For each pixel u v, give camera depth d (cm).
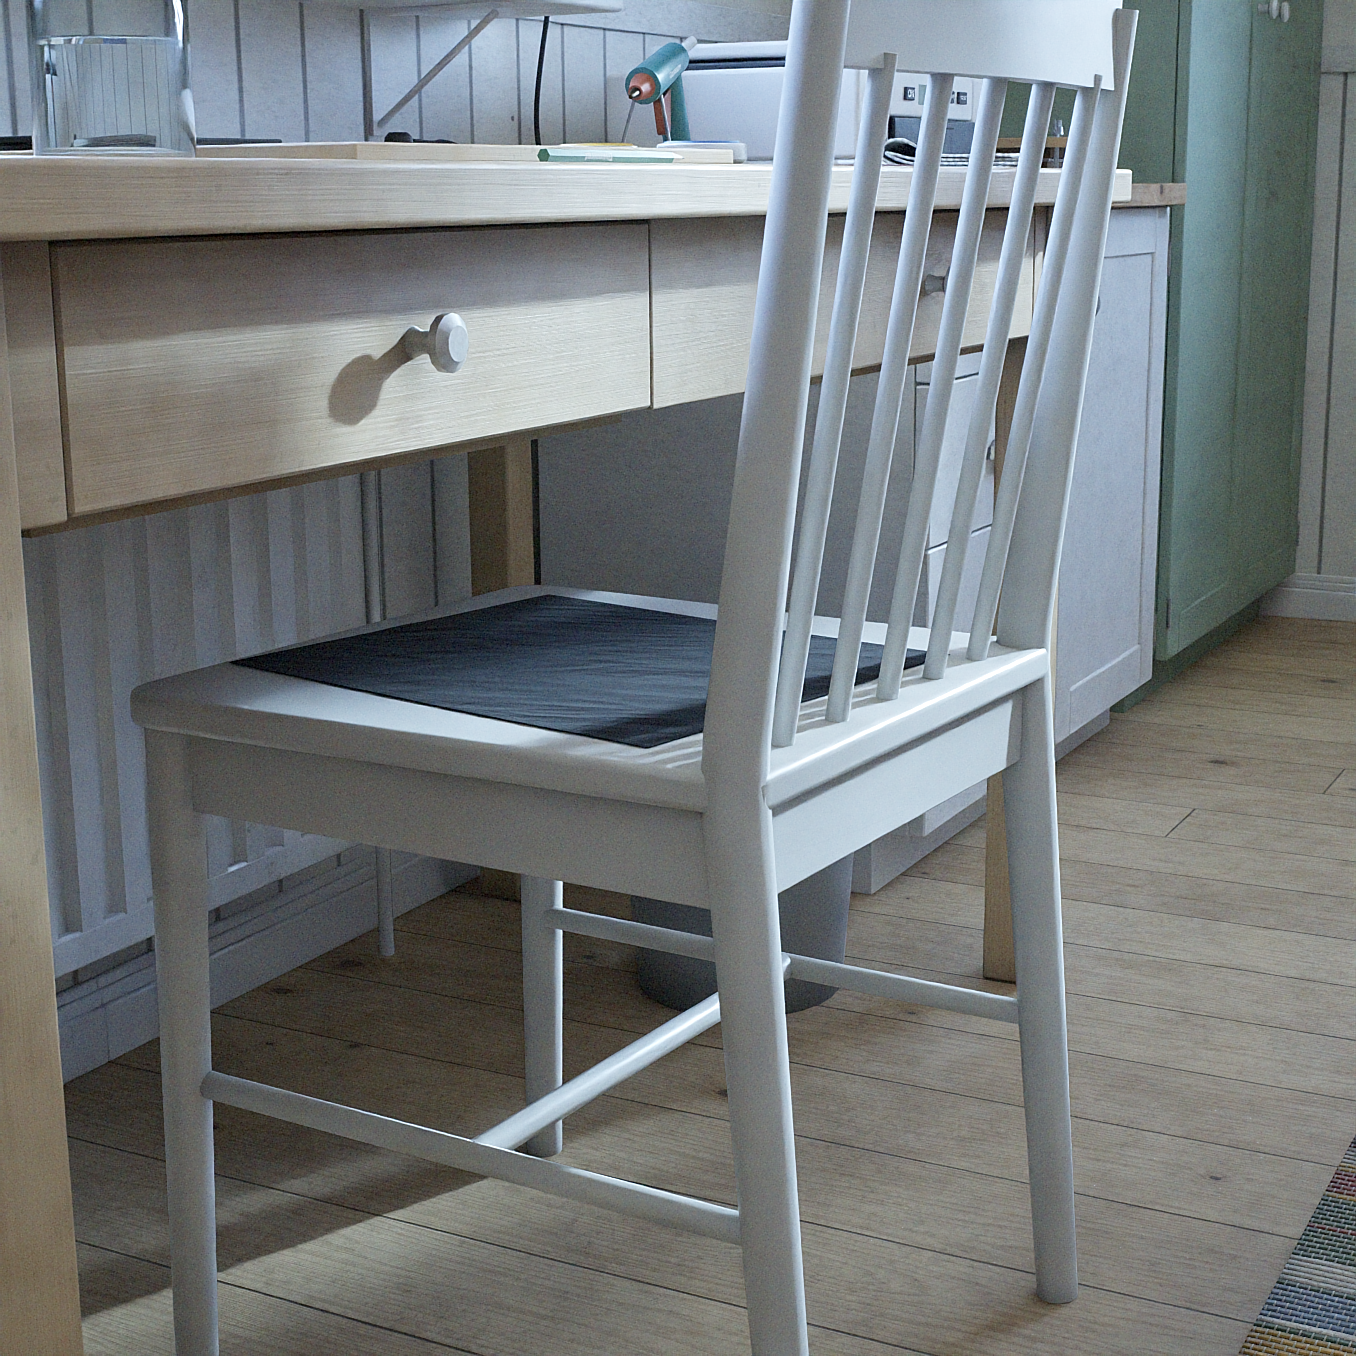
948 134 247.1
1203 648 353.9
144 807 184.4
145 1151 174.5
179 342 94.4
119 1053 193.5
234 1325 147.5
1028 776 142.6
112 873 181.4
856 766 120.1
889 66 105.3
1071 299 135.0
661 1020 201.2
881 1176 169.0
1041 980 145.1
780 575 108.2
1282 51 341.0
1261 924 225.6
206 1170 138.0
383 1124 129.4
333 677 133.8
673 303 133.6
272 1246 158.6
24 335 86.3
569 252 122.3
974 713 135.4
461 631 147.4
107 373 90.7
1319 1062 190.0
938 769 131.7
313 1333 146.4
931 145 111.9
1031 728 142.0
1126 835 257.0
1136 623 298.2
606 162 115.9
